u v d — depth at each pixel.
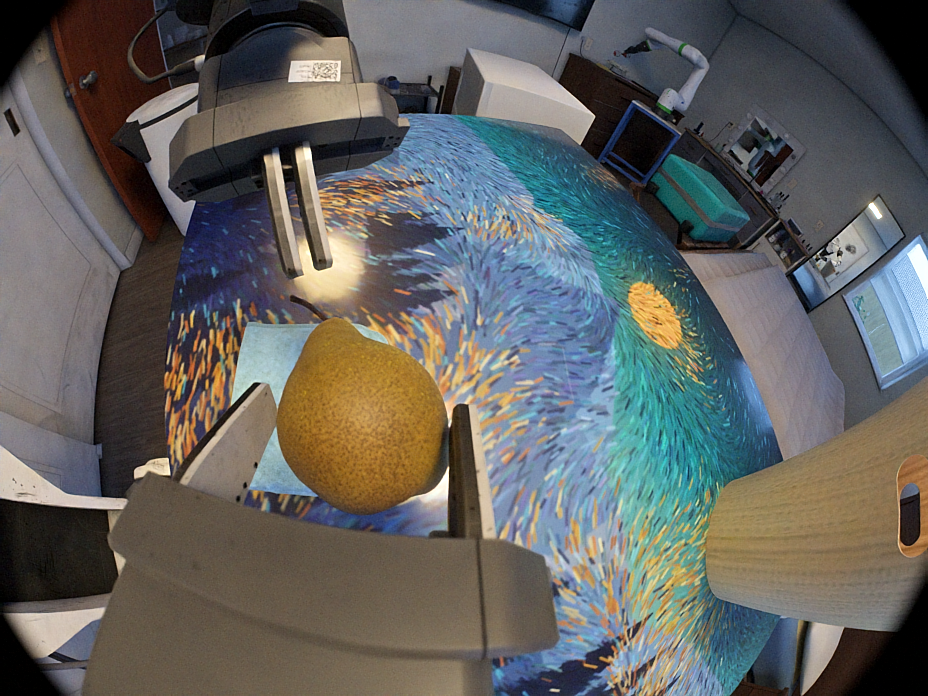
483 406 0.256
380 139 0.135
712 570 0.203
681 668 0.148
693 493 0.256
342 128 0.105
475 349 0.279
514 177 0.440
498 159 0.461
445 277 0.310
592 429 0.267
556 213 0.416
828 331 1.349
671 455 0.273
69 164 0.327
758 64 0.963
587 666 0.156
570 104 0.638
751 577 0.147
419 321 0.280
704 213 0.862
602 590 0.196
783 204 1.501
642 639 0.171
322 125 0.097
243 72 0.074
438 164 0.413
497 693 0.139
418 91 1.473
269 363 0.221
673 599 0.194
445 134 0.473
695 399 0.318
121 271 0.861
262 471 0.184
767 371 0.535
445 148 0.444
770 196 1.605
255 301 0.251
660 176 0.988
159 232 1.005
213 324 0.230
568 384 0.284
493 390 0.264
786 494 0.155
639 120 1.807
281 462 0.191
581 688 0.143
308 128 0.095
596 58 1.556
